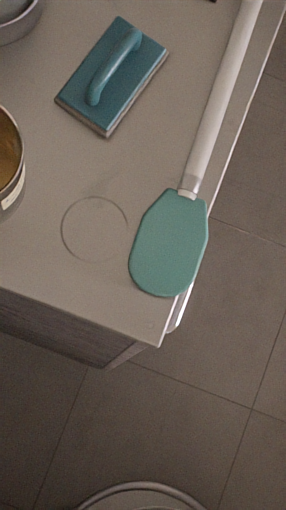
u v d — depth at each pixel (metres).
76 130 0.894
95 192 0.886
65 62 0.904
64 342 1.333
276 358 1.790
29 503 1.703
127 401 1.749
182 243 0.871
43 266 0.870
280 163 1.855
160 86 0.910
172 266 0.866
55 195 0.882
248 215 1.831
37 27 0.907
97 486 1.719
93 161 0.891
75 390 1.743
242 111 0.914
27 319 1.180
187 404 1.759
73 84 0.880
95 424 1.737
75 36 0.909
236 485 1.744
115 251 0.879
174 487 1.732
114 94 0.883
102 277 0.873
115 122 0.887
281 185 1.848
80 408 1.739
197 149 0.883
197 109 0.909
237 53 0.902
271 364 1.787
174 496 1.628
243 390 1.774
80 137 0.893
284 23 1.904
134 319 0.870
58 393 1.740
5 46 0.901
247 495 1.743
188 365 1.772
